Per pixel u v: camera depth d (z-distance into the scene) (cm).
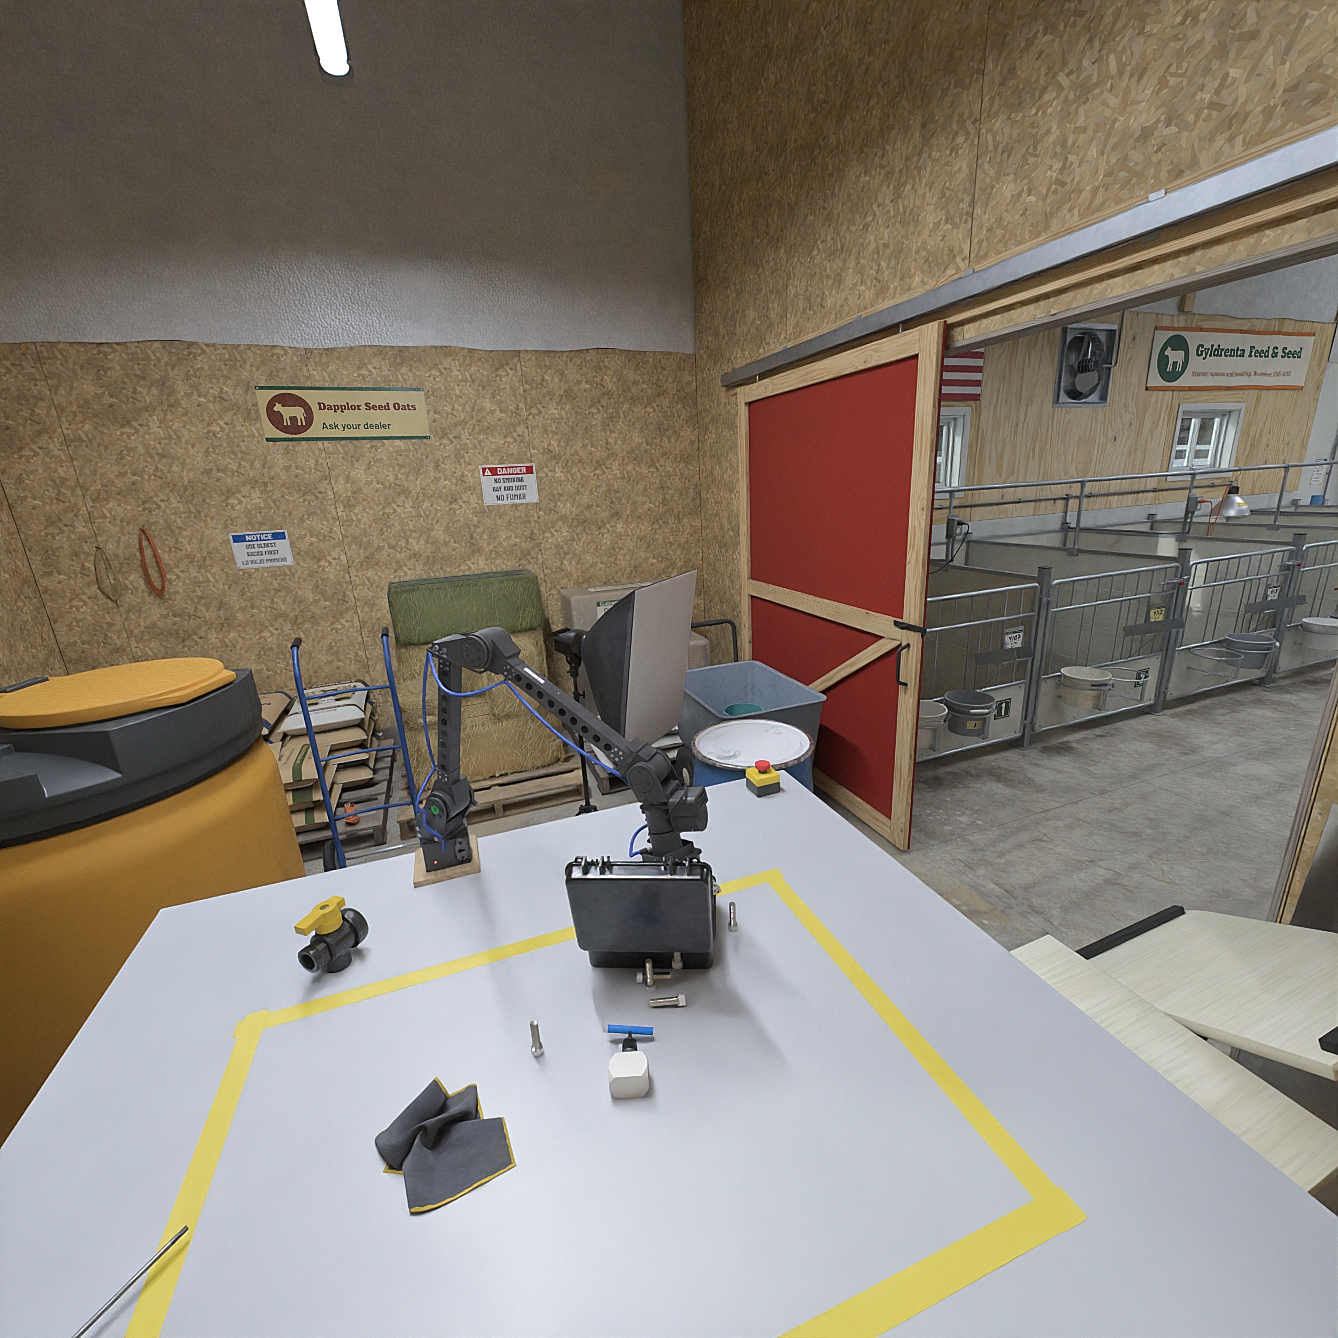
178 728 162.4
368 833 327.4
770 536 359.8
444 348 376.3
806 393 306.1
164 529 350.5
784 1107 82.4
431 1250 69.0
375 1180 76.3
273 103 320.1
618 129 376.9
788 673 363.8
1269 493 693.7
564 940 114.9
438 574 407.8
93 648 352.8
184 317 329.4
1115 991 115.4
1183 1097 80.9
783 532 345.7
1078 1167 73.6
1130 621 430.4
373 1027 98.3
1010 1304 61.9
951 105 212.3
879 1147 76.9
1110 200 170.3
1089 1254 65.5
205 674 175.4
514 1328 62.2
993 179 201.8
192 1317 64.4
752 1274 65.4
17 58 284.3
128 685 168.7
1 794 138.2
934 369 225.7
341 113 331.5
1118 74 164.0
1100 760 362.8
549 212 374.1
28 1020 150.6
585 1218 71.2
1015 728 377.1
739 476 378.7
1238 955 124.3
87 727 151.5
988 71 197.8
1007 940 230.3
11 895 143.1
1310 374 666.8
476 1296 64.8
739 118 335.3
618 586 432.1
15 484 323.5
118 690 164.5
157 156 309.3
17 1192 77.2
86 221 304.8
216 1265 68.7
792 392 317.2
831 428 291.6
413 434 381.8
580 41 355.3
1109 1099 81.1
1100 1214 68.9
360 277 351.4
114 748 150.4
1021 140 191.2
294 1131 82.8
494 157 359.2
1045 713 383.3
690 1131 80.0
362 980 108.0
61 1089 90.7
